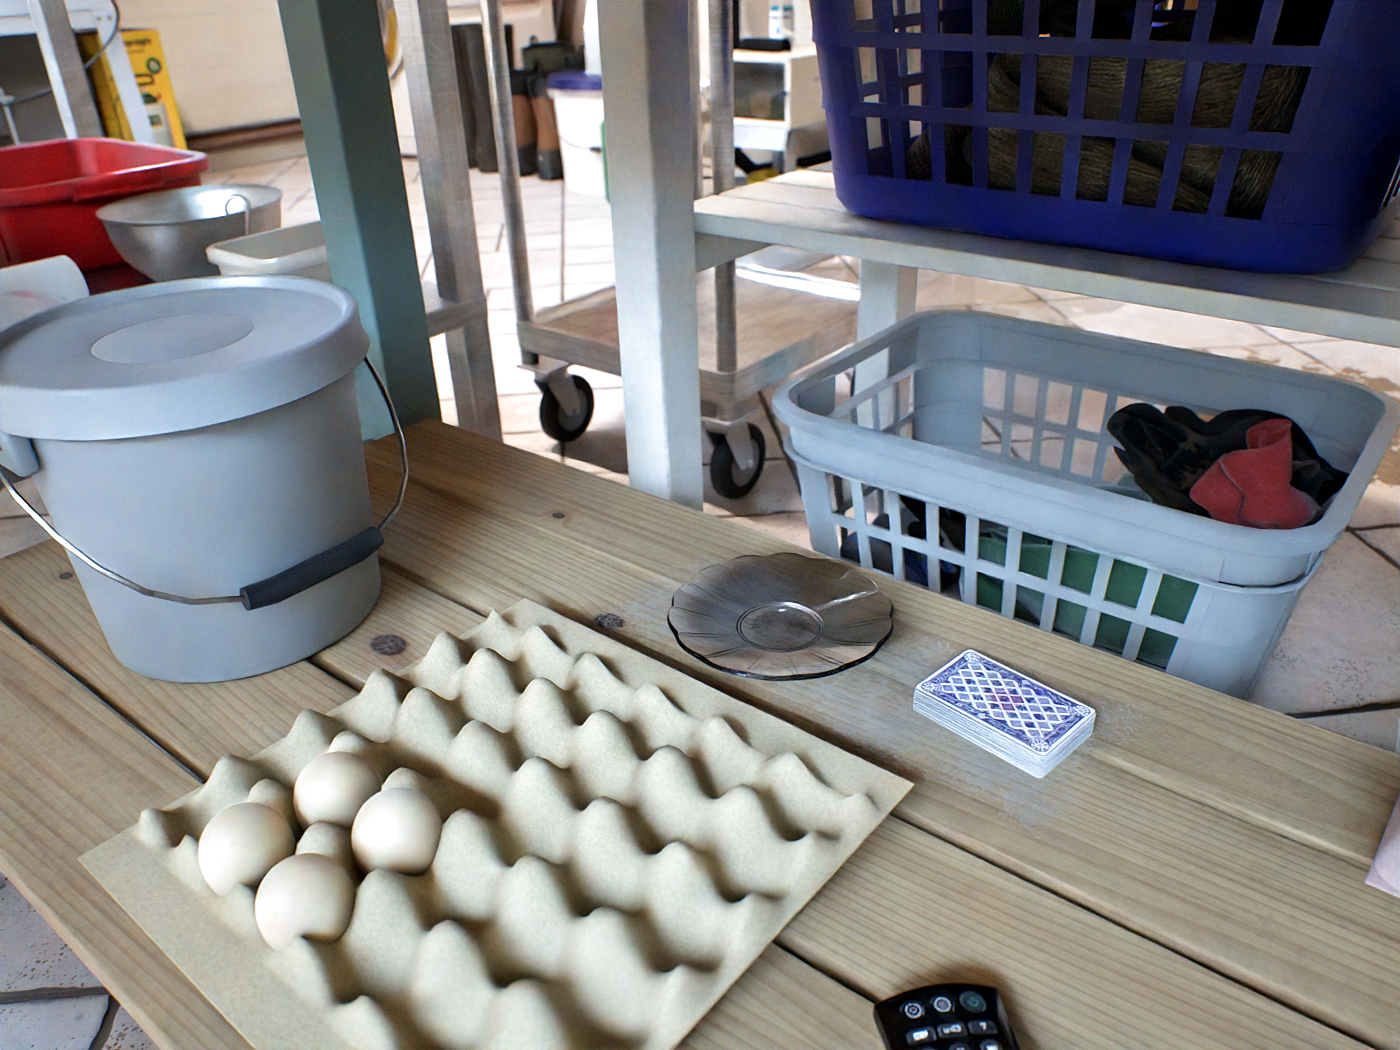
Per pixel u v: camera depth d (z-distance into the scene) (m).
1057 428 1.189
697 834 0.537
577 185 3.056
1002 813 0.564
